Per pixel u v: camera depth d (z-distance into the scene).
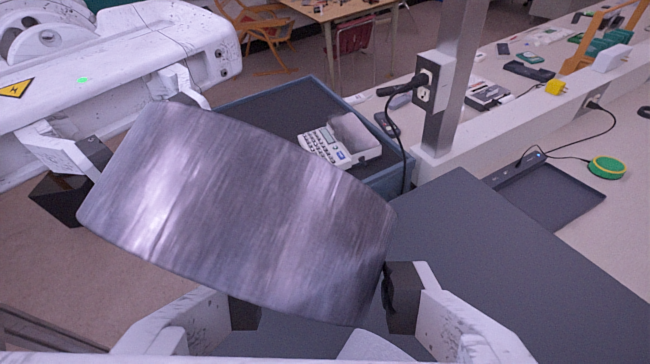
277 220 0.067
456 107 0.675
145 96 0.187
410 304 0.086
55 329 0.627
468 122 0.868
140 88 0.182
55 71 0.163
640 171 0.811
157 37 0.193
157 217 0.064
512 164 0.844
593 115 1.005
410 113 1.145
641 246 0.660
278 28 3.335
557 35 1.482
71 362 0.052
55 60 0.177
